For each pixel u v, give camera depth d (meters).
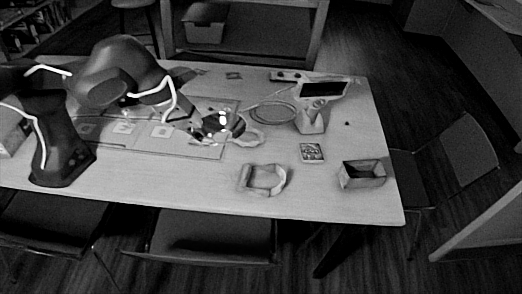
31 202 1.224
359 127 1.261
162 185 0.991
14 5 2.739
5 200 1.709
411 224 1.789
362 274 1.549
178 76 0.709
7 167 0.991
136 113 1.235
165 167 1.046
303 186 1.025
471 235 1.349
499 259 1.623
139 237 1.627
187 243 1.158
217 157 1.091
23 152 1.047
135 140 1.125
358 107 1.360
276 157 1.112
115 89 0.632
